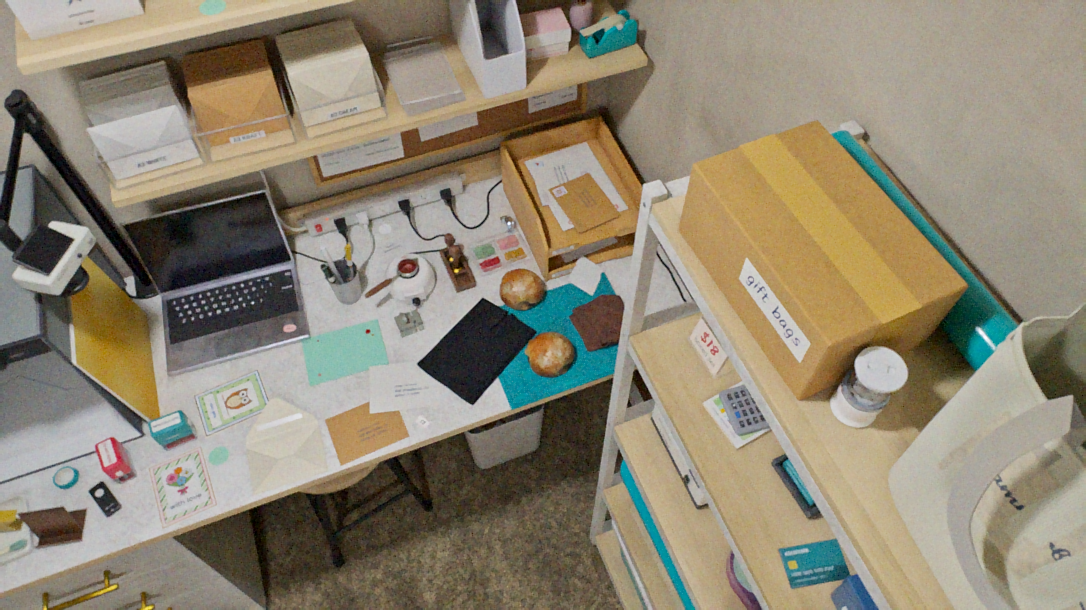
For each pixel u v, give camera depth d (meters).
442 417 1.649
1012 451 0.571
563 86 1.591
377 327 1.767
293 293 1.799
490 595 2.179
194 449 1.604
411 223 1.877
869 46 1.035
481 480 2.361
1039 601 0.634
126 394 1.525
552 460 2.398
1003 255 0.931
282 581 2.196
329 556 2.234
